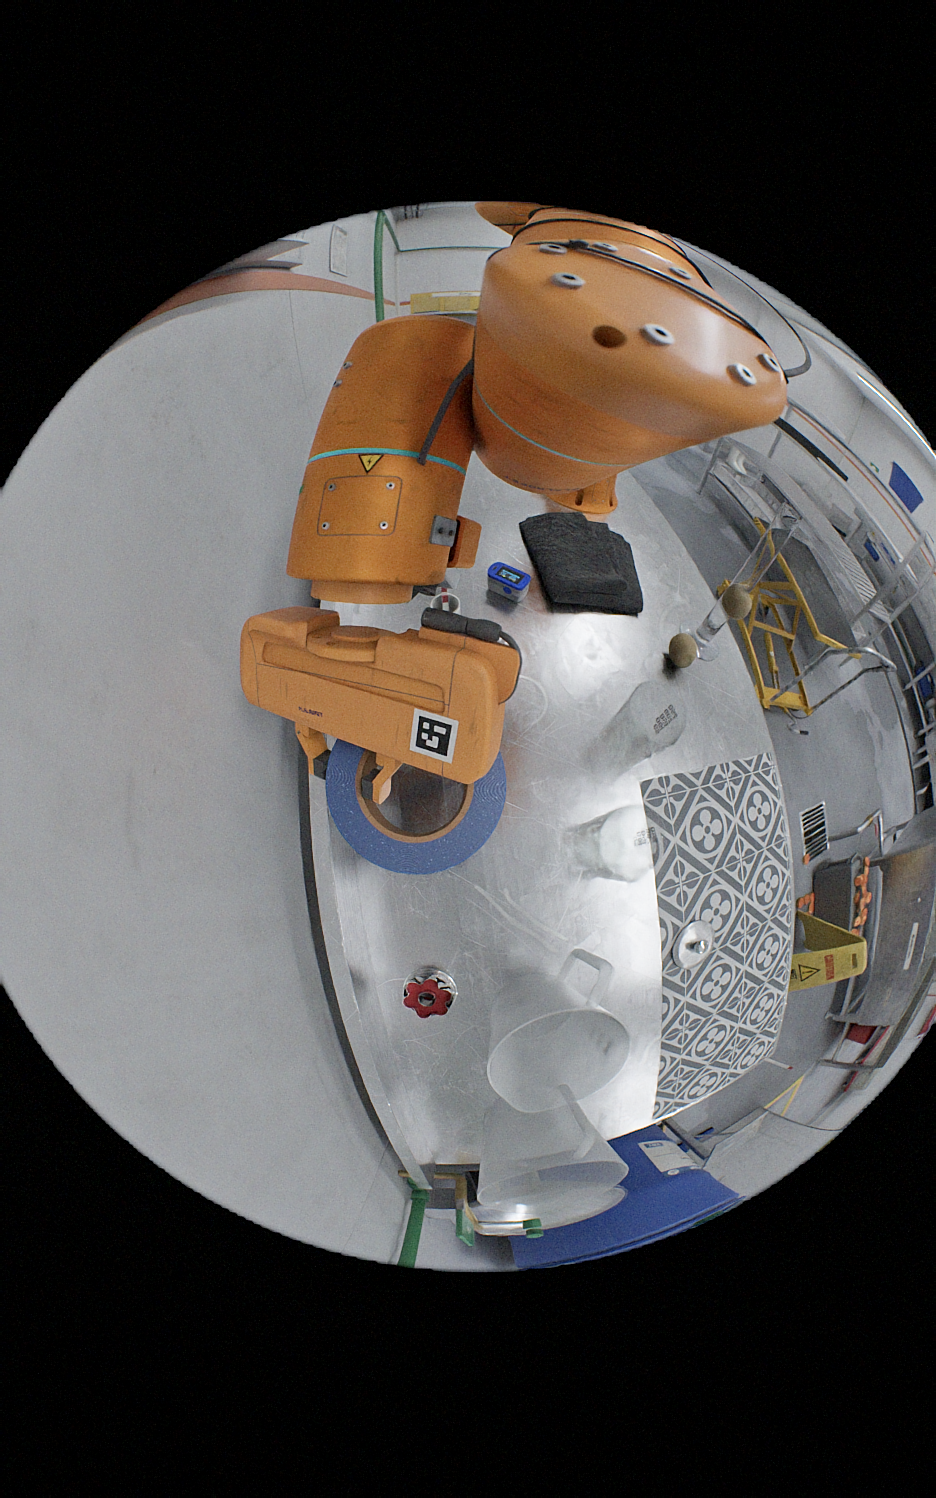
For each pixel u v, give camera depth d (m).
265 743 0.348
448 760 0.218
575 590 0.490
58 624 0.068
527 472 0.168
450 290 0.930
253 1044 0.163
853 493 0.687
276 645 0.230
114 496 0.082
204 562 0.219
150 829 0.152
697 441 0.071
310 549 0.160
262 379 0.194
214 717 0.252
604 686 0.473
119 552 0.109
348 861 0.365
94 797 0.103
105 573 0.101
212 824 0.229
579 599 0.502
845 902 0.867
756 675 1.399
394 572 0.172
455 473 0.165
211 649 0.247
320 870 0.315
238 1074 0.120
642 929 0.370
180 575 0.188
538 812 0.418
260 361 0.164
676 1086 0.267
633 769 0.436
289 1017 0.239
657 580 0.546
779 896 0.370
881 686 1.646
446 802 0.420
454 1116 0.269
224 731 0.267
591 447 0.101
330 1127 0.171
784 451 2.098
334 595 0.185
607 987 0.346
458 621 0.200
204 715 0.236
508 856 0.401
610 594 0.507
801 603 0.975
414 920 0.374
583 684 0.472
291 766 0.411
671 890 0.385
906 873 0.584
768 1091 0.635
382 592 0.191
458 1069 0.304
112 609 0.116
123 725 0.137
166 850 0.164
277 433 0.293
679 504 2.039
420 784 0.426
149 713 0.165
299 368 0.271
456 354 0.110
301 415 0.349
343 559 0.160
